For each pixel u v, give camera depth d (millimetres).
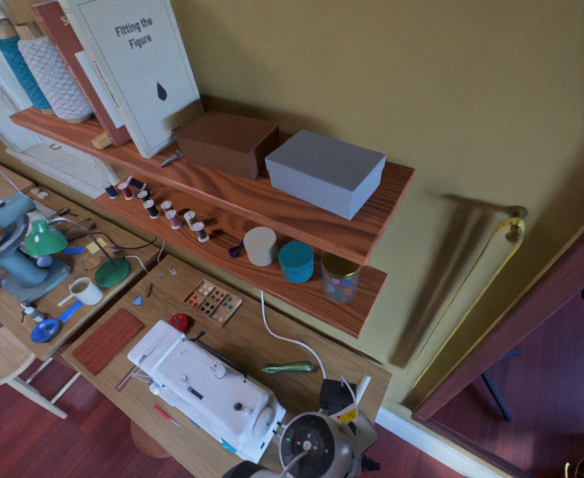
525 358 621
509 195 427
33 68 581
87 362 1111
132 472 1495
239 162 466
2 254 1114
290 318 1229
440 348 745
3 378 1344
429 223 534
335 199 399
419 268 626
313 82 466
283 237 787
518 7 297
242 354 1097
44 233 1033
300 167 410
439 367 865
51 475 1510
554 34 297
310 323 1152
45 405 1566
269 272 717
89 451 1566
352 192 370
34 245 1014
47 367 1877
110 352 1130
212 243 791
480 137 395
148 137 531
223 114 529
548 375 619
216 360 750
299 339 1118
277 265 728
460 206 479
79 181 1423
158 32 483
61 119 680
